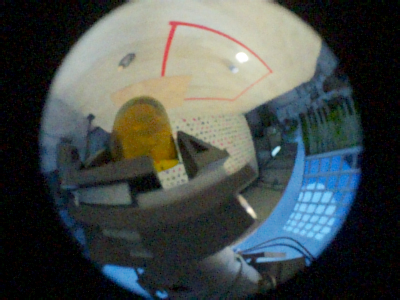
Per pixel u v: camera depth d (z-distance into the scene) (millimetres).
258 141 4968
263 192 1077
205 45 124
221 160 69
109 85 97
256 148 1062
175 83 319
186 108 625
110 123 311
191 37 77
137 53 64
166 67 202
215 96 547
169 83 304
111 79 81
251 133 1097
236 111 971
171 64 195
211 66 254
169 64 191
